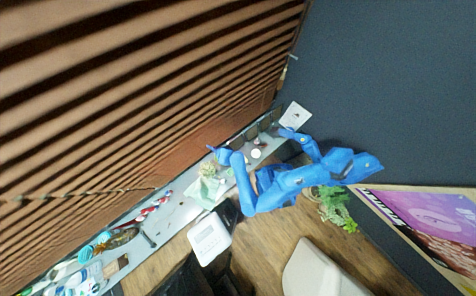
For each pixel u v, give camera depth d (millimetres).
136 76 280
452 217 541
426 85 391
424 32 333
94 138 319
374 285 1217
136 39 237
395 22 362
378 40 414
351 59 510
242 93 635
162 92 344
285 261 1326
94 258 792
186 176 1015
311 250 1109
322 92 718
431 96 396
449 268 719
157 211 910
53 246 535
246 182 550
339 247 1363
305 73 726
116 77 261
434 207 580
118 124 336
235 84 539
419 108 437
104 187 484
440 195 530
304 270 1023
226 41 356
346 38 479
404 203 694
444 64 339
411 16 333
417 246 821
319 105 794
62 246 579
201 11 259
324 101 746
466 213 489
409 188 628
